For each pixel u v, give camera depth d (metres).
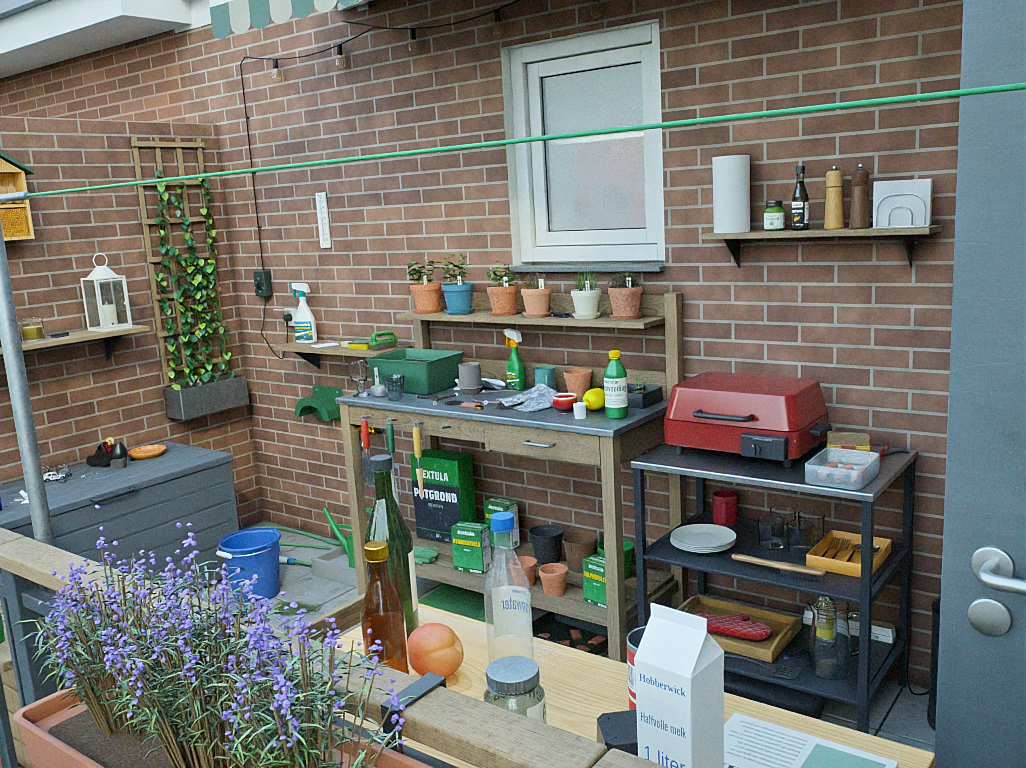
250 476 4.636
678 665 0.932
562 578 3.084
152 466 3.790
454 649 1.285
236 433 4.548
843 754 1.059
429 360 3.614
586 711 1.202
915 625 2.785
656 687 0.950
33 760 1.028
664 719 0.951
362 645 1.422
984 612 1.186
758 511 3.028
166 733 0.914
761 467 2.603
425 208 3.647
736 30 2.762
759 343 2.912
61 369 3.814
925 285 2.580
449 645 1.281
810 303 2.788
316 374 4.246
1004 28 1.055
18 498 3.447
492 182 3.423
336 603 3.667
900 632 2.787
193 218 4.242
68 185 3.781
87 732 1.028
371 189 3.805
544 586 3.105
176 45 4.399
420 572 3.375
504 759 0.837
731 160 2.722
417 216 3.681
